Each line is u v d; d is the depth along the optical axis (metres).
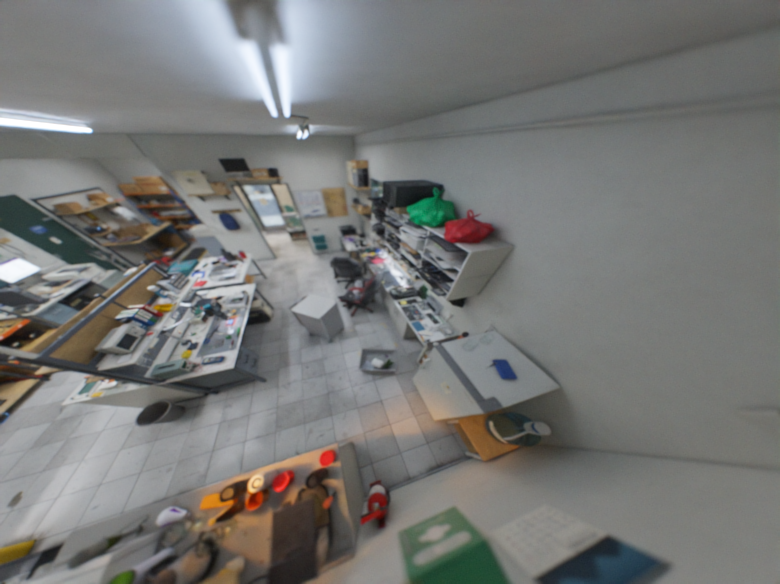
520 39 0.501
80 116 1.494
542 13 0.406
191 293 2.355
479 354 1.326
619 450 1.007
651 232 0.699
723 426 0.680
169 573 0.761
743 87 0.495
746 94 0.494
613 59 0.615
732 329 0.609
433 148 1.624
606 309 0.883
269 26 0.383
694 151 0.580
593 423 1.087
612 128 0.711
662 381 0.786
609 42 0.517
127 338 1.417
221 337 2.102
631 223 0.737
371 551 0.873
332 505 1.030
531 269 1.153
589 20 0.429
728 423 0.669
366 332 3.035
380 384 2.356
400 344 2.842
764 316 0.557
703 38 0.502
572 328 1.041
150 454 1.821
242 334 2.141
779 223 0.503
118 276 3.651
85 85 0.816
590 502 0.733
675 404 0.772
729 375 0.639
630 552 0.504
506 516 0.809
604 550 0.531
